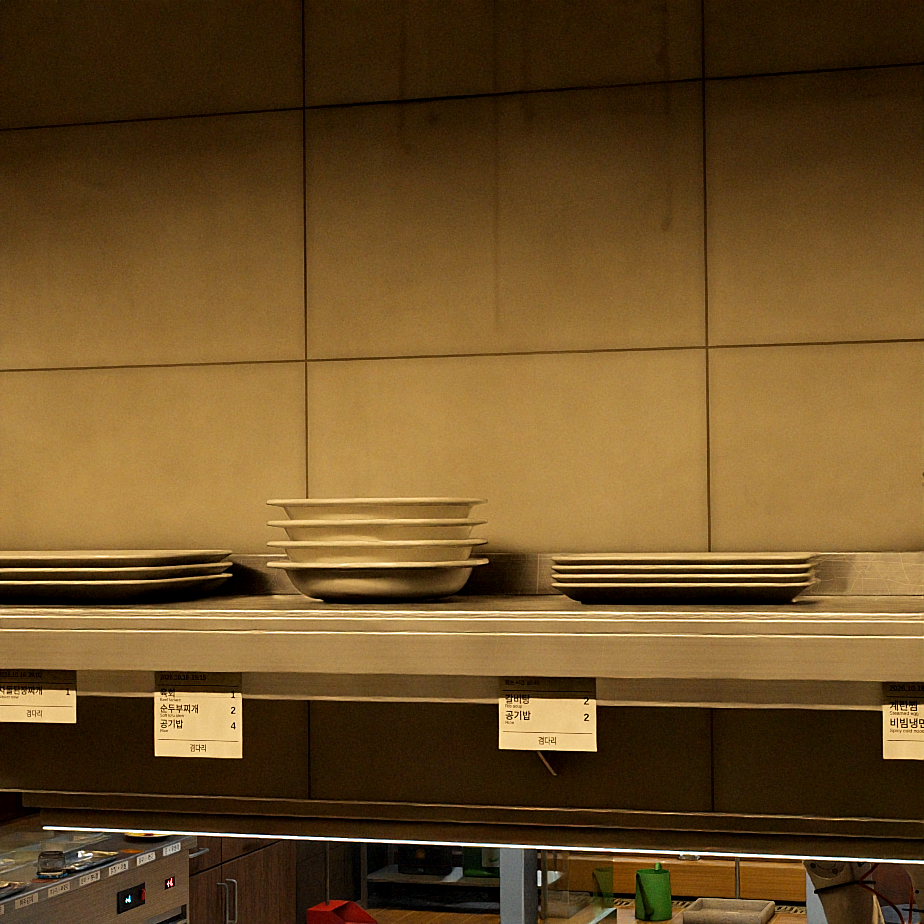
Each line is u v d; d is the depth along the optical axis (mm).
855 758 1913
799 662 1603
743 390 1951
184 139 2126
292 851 8099
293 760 2077
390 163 2059
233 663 1742
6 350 2182
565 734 1678
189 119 2125
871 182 1919
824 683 1619
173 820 2161
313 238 2082
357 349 2066
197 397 2116
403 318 2052
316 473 2076
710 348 1961
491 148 2029
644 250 1982
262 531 2092
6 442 2180
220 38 2116
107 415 2146
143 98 2141
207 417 2112
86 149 2159
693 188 1969
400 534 1814
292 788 2077
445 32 2045
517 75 2022
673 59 1977
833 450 1925
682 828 1996
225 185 2112
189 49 2126
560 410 2003
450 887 10387
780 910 9756
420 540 1798
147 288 2135
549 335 2008
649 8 1985
